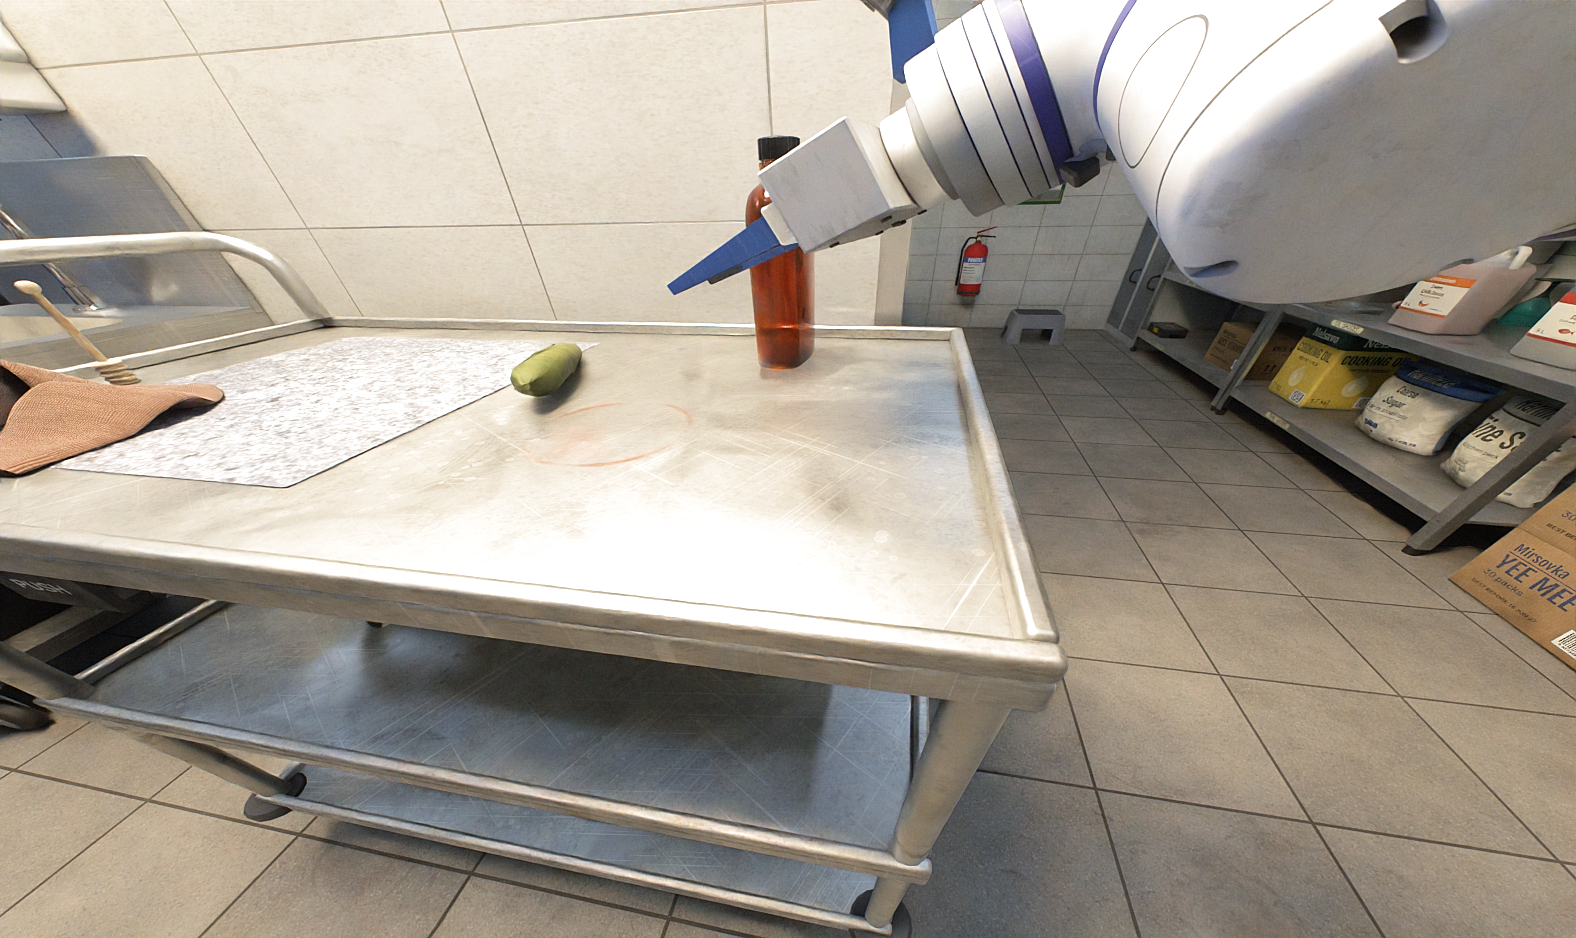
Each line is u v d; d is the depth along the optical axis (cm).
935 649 15.9
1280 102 11.1
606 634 18.7
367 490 28.2
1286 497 159.6
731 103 48.4
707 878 58.8
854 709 46.7
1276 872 72.3
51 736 95.3
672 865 60.0
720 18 44.4
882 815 38.6
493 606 18.8
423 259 65.1
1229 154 12.1
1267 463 179.5
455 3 46.9
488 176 56.8
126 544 21.8
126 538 22.2
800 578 20.9
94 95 58.3
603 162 53.8
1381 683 99.3
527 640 20.2
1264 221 13.2
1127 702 96.8
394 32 49.2
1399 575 126.6
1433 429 149.0
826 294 59.2
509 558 22.5
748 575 21.2
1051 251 331.7
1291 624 113.2
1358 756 86.7
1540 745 87.7
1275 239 13.7
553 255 61.7
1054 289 346.9
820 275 57.8
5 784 87.4
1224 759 86.7
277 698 49.0
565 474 29.4
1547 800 79.9
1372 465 149.0
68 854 77.6
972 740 20.1
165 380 47.7
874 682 17.7
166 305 75.9
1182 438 199.0
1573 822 77.1
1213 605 118.9
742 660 18.3
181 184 63.9
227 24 51.2
